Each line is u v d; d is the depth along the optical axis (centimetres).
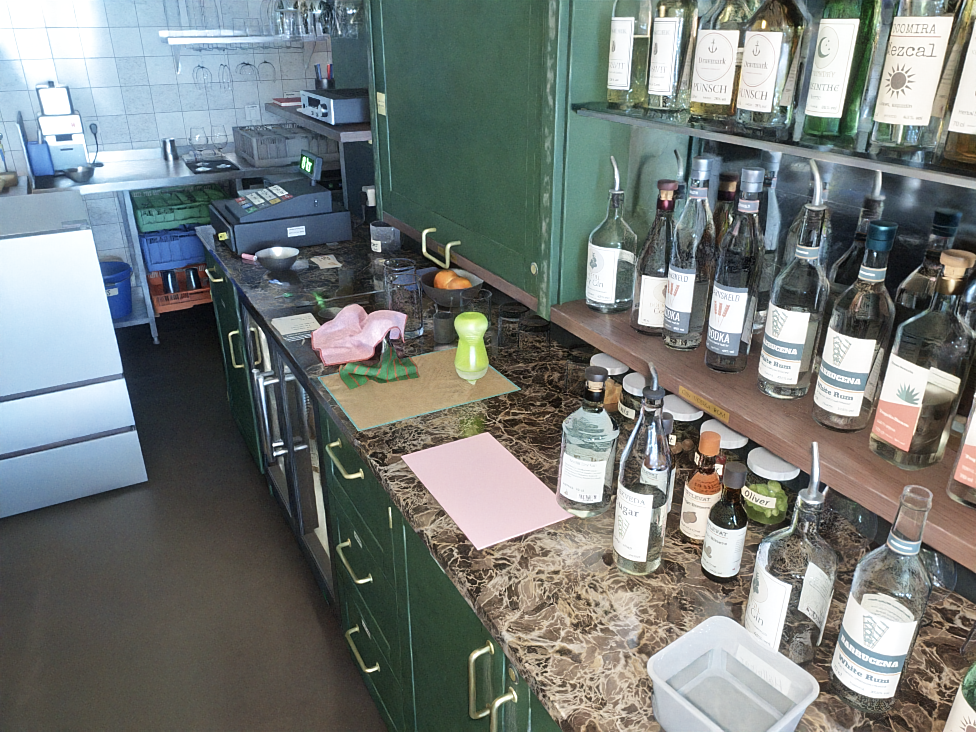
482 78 159.0
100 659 215.0
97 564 252.0
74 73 405.9
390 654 165.3
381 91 208.1
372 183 283.7
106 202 436.4
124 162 428.0
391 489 131.8
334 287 227.0
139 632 224.3
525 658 96.7
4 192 371.2
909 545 80.9
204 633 223.9
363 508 161.3
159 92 428.4
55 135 386.1
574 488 121.1
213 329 438.3
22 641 221.2
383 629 167.6
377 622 171.3
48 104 380.5
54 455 273.0
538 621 102.6
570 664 95.8
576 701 90.7
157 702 201.5
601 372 116.3
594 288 147.7
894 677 86.0
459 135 173.5
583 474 119.5
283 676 209.3
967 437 88.4
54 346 259.4
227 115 450.0
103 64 410.6
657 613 103.9
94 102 415.2
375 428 150.2
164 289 424.9
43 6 388.7
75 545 261.0
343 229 270.4
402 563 142.3
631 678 93.8
